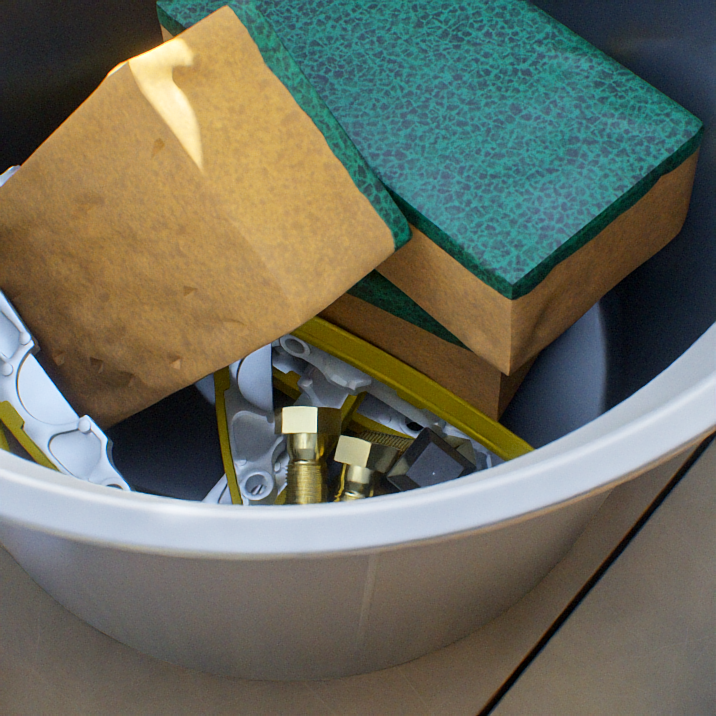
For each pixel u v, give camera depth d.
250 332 0.441
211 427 0.564
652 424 0.321
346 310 0.526
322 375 0.552
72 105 0.596
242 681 0.529
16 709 0.524
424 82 0.475
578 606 0.542
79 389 0.529
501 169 0.456
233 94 0.426
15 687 0.527
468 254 0.443
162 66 0.417
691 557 0.551
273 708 0.525
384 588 0.423
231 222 0.418
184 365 0.476
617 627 0.539
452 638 0.524
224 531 0.309
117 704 0.525
